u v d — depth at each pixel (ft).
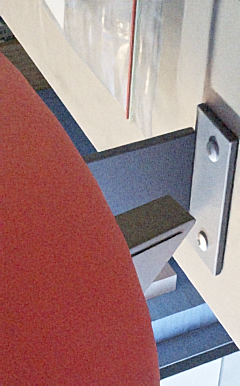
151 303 5.788
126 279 0.232
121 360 0.219
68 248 0.214
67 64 1.381
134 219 0.310
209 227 1.048
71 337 0.205
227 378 6.460
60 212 0.217
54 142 0.233
